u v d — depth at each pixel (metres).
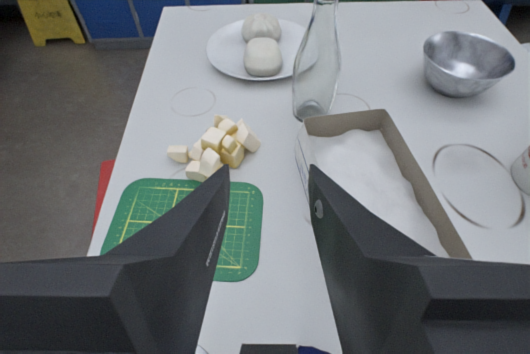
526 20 2.072
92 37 1.848
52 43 1.984
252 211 0.400
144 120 0.502
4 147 1.478
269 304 0.337
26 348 0.058
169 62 0.591
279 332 0.321
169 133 0.484
